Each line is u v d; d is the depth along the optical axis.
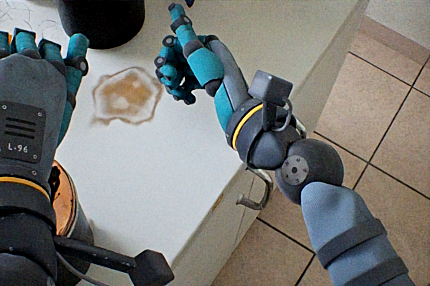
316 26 0.745
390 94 1.617
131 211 0.616
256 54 0.718
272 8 0.754
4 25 0.718
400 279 0.453
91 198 0.620
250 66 0.710
